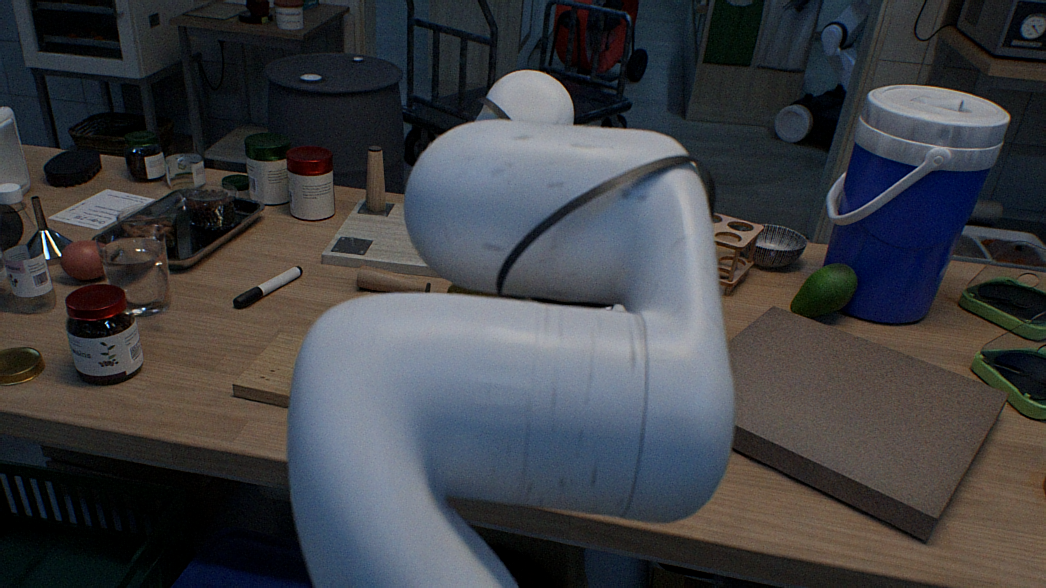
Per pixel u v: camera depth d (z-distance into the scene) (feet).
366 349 1.018
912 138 3.591
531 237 1.206
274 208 4.985
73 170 5.091
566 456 1.011
